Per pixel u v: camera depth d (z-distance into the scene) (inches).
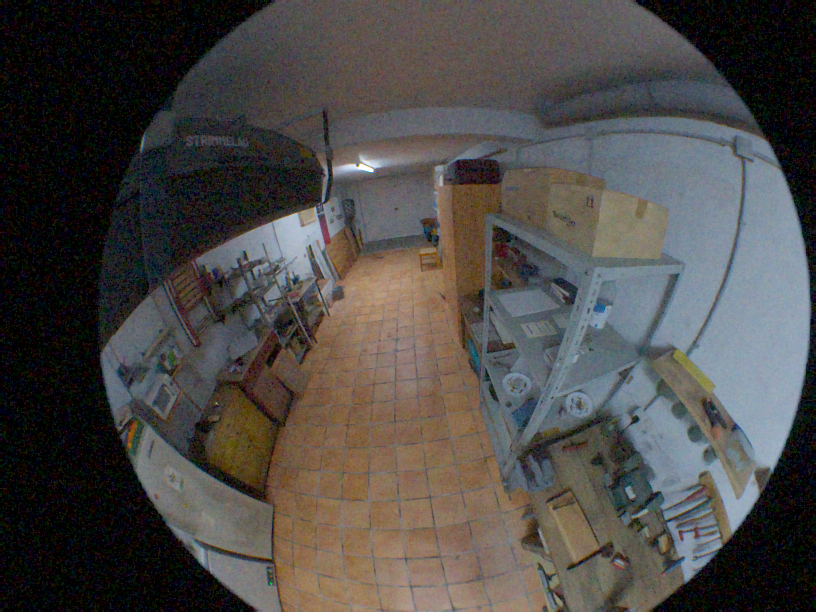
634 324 29.73
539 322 37.59
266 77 7.65
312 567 20.87
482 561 30.94
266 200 12.81
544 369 28.41
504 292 47.62
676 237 18.32
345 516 40.92
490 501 47.70
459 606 17.28
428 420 74.23
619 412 33.08
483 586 23.35
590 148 28.77
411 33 9.75
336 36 6.70
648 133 15.53
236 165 7.25
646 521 13.72
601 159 27.84
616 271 15.34
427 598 19.77
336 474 53.32
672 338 21.43
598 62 10.35
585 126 27.53
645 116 14.08
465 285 90.20
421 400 82.07
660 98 7.98
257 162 9.55
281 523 30.96
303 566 19.77
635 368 28.75
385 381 90.65
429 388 87.14
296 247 123.36
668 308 21.37
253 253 77.87
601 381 39.43
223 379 45.63
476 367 88.16
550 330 35.41
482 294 87.56
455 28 9.36
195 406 30.06
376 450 63.17
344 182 212.70
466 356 102.18
